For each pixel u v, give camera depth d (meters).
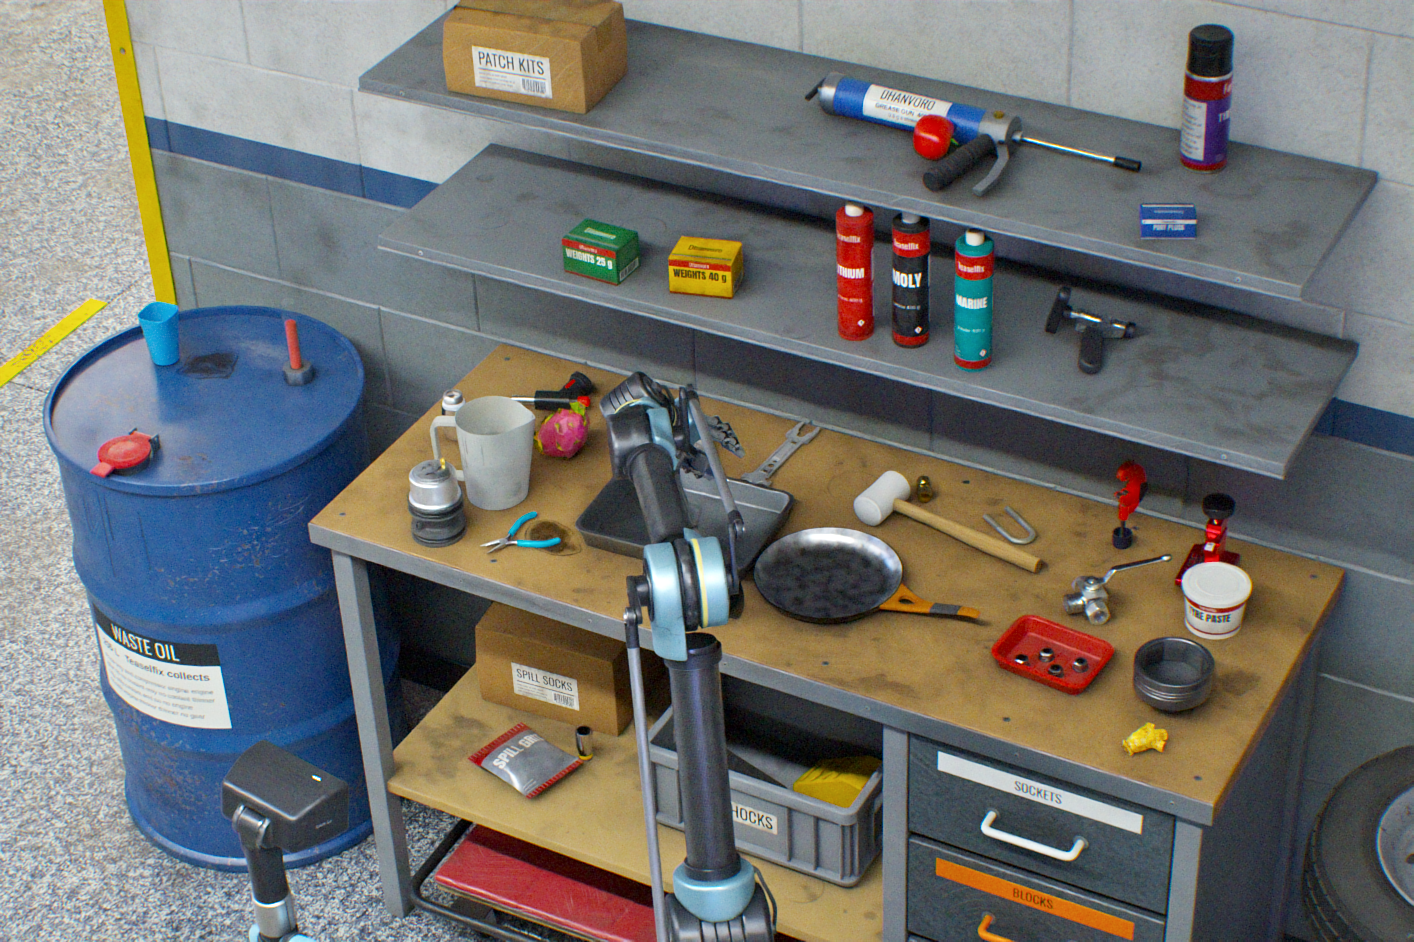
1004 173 3.737
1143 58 3.788
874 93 3.842
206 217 5.000
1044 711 3.850
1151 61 3.784
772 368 4.471
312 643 4.747
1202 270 3.513
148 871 5.012
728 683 4.676
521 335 4.735
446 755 4.727
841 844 4.324
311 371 4.729
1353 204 3.606
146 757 4.928
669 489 3.667
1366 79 3.623
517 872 4.750
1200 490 4.143
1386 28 3.563
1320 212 3.595
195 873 4.999
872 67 4.027
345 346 4.795
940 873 4.058
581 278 4.134
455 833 4.872
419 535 4.277
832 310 4.008
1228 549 4.125
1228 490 4.115
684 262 4.041
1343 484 3.996
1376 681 4.159
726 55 4.092
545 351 4.729
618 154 4.396
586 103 3.957
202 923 4.889
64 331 6.615
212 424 4.638
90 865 5.036
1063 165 3.745
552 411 4.569
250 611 4.643
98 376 4.792
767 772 4.619
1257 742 3.812
